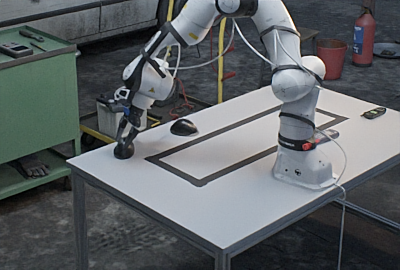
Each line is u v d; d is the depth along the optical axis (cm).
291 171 243.4
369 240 338.0
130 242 338.8
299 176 241.9
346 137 275.9
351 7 731.3
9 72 336.9
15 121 346.0
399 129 282.2
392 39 629.3
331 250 330.7
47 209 367.7
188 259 325.3
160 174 249.7
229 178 246.4
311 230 346.4
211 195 235.7
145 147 269.7
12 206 370.7
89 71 560.7
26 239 342.0
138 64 245.3
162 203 231.3
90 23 553.7
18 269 319.7
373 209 364.2
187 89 522.6
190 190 239.0
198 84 531.9
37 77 347.7
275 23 233.2
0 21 501.2
